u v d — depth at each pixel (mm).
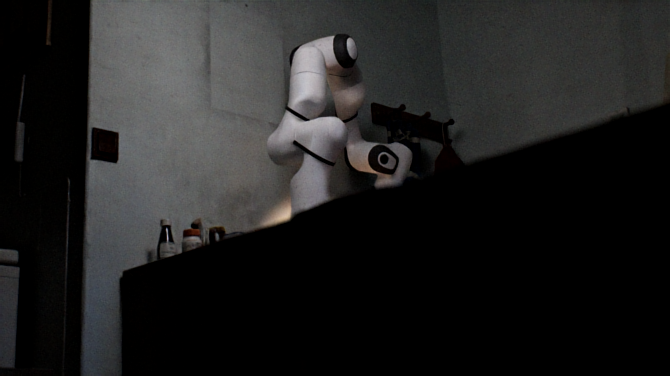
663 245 622
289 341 840
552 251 677
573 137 664
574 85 3637
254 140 3232
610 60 3553
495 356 695
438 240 748
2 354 2706
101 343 2630
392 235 782
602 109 3534
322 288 823
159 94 3016
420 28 4067
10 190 3051
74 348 2613
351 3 3801
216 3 3299
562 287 668
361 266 798
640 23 3501
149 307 2618
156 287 2615
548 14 3786
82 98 2862
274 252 853
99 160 2797
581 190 671
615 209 651
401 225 777
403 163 3295
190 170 3011
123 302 2713
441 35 4147
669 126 617
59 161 2877
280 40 3460
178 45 3128
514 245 700
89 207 2729
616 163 658
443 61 4105
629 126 636
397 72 3872
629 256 637
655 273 625
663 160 634
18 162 2997
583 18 3671
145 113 2958
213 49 3227
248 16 3386
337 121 2865
